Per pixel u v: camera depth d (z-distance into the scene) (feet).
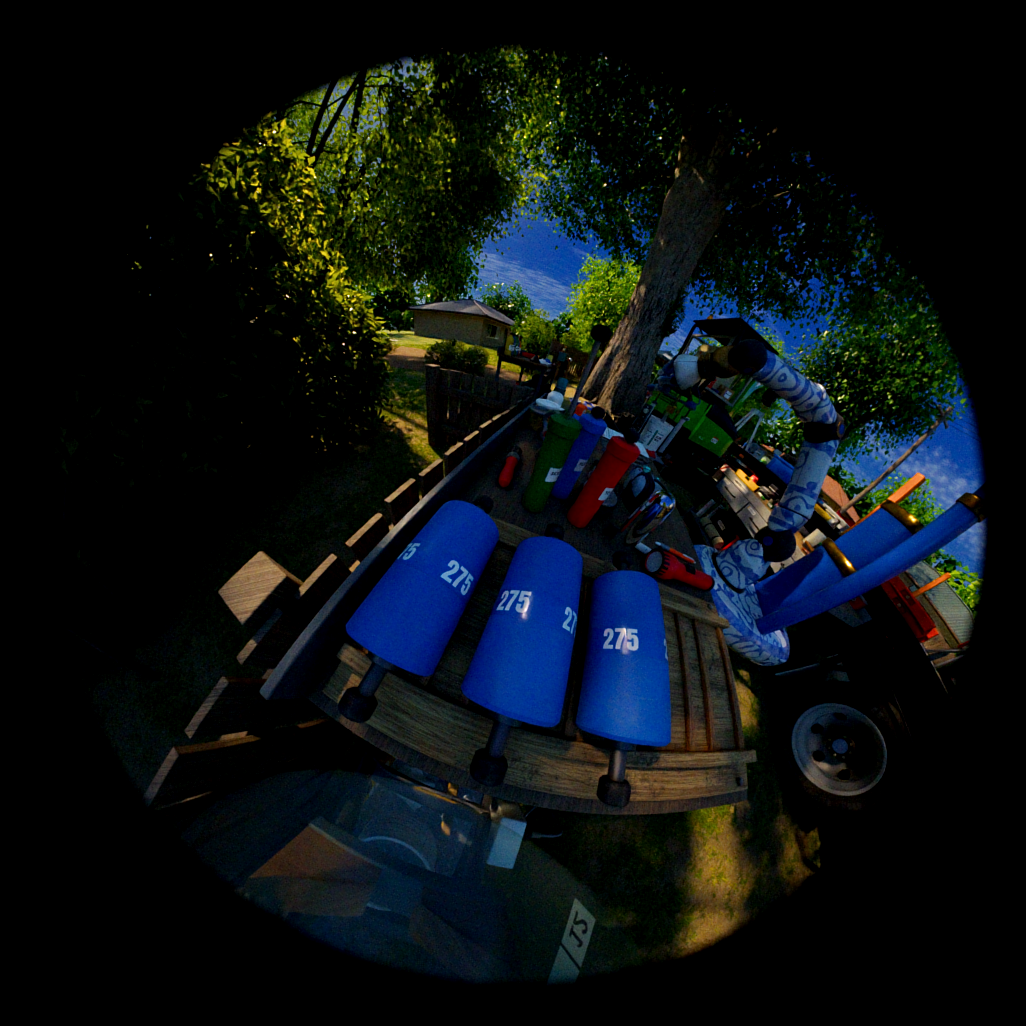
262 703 0.490
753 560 1.265
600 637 0.614
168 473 1.093
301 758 0.728
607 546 1.260
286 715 0.623
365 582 0.641
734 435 6.547
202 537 1.879
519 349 6.814
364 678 0.406
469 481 1.369
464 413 5.129
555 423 0.880
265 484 3.205
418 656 0.426
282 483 3.568
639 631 0.555
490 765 0.327
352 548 0.981
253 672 1.431
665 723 0.366
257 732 0.467
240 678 0.422
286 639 0.643
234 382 1.658
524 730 0.483
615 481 1.013
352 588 0.578
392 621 0.428
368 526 1.078
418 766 0.400
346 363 3.009
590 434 1.087
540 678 0.418
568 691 0.628
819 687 1.477
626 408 17.251
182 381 0.878
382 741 0.421
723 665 0.761
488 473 1.505
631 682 0.452
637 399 16.407
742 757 0.396
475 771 0.318
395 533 0.757
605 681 0.492
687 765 0.408
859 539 0.654
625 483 1.792
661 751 0.461
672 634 0.862
